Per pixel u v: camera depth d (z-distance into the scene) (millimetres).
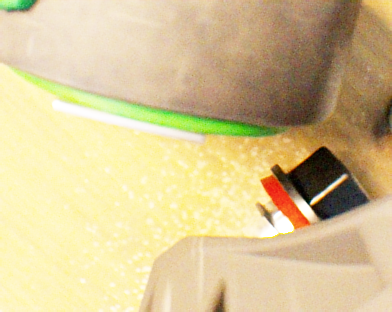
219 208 145
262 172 146
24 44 76
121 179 143
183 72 77
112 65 75
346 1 90
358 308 53
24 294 142
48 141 141
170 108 77
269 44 81
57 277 142
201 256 121
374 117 148
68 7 75
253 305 94
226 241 116
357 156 148
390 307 50
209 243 122
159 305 116
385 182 149
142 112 81
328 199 123
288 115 85
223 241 117
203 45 77
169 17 76
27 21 76
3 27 78
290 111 85
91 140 142
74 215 142
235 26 78
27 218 141
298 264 94
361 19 147
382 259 65
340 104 147
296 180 131
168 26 76
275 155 146
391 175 149
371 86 148
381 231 68
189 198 144
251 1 79
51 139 141
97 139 142
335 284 84
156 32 75
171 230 144
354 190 124
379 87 148
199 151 144
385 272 63
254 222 130
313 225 86
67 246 142
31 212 141
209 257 118
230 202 145
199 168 144
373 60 147
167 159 144
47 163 141
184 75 77
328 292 83
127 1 75
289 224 119
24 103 140
